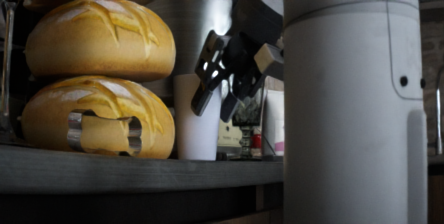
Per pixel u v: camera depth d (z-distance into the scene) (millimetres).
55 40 652
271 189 1072
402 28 309
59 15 670
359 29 303
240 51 770
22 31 904
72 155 429
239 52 769
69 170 422
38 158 389
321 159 296
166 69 728
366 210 282
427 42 2891
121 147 628
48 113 631
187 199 749
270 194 1065
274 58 700
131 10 700
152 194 666
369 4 305
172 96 1239
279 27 761
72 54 642
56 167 407
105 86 651
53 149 627
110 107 632
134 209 626
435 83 2726
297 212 304
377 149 288
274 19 750
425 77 2866
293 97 321
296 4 329
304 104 311
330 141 295
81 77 675
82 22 648
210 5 1290
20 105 771
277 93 1725
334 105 298
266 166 848
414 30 318
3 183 351
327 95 301
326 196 290
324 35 309
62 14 669
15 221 444
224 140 1247
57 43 650
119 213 596
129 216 614
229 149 1255
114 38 653
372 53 300
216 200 835
